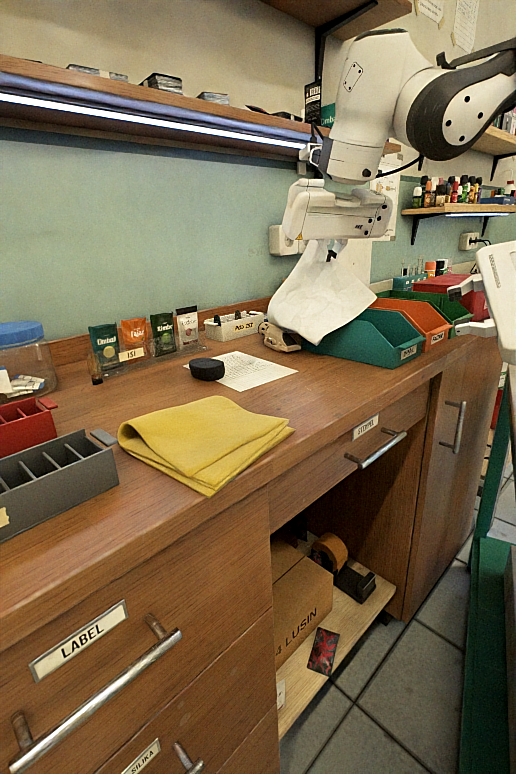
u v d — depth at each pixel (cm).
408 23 127.5
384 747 83.3
